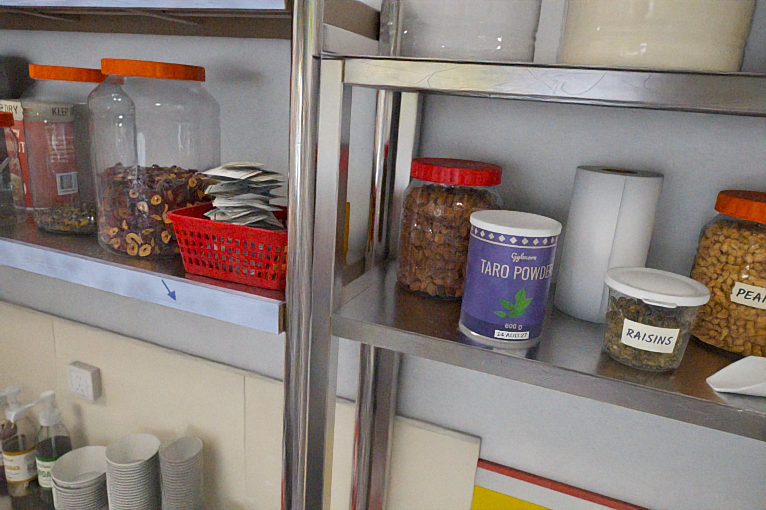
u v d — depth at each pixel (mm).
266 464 1229
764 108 471
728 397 553
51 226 967
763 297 614
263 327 739
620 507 931
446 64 564
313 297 696
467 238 743
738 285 628
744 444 842
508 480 1003
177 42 1059
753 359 584
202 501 1261
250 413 1210
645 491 920
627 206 680
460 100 881
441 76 569
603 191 686
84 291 1333
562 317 736
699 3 512
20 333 1460
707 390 565
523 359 610
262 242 740
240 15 879
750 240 625
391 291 787
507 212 693
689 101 491
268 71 1000
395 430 1074
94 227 976
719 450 859
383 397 1021
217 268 832
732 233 645
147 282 801
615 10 538
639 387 568
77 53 1161
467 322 663
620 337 605
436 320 694
